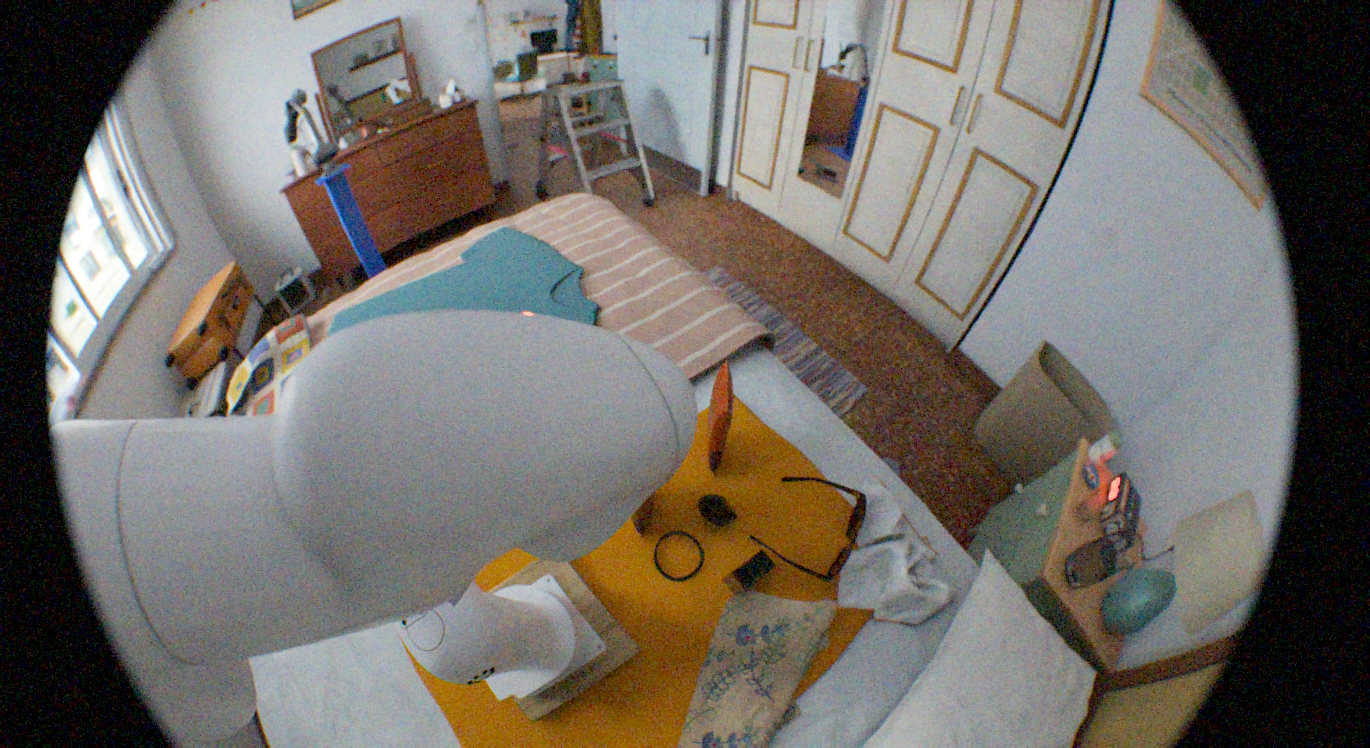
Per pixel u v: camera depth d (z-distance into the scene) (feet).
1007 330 3.681
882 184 4.432
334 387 0.187
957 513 3.278
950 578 1.462
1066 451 2.619
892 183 4.287
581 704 1.144
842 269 5.952
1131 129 1.118
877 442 3.886
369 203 4.771
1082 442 1.765
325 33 2.675
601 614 1.377
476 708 1.057
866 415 4.115
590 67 8.384
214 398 2.114
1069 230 2.392
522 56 13.685
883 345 4.849
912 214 4.288
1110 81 1.034
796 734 1.055
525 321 0.382
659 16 5.212
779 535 1.664
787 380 2.299
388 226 5.310
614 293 2.613
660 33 5.500
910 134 3.637
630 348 0.493
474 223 6.813
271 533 0.165
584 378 0.374
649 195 6.783
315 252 4.513
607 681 1.223
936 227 4.062
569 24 8.270
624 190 7.556
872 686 1.164
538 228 3.215
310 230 4.209
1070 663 0.716
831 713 1.103
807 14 3.589
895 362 4.656
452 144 5.116
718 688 1.208
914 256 4.591
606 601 1.457
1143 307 1.791
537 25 15.106
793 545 1.631
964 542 3.056
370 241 4.511
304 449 0.166
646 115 7.377
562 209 3.380
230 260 3.753
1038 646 0.816
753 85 5.208
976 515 3.235
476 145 5.420
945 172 3.614
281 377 1.950
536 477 0.279
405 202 5.254
